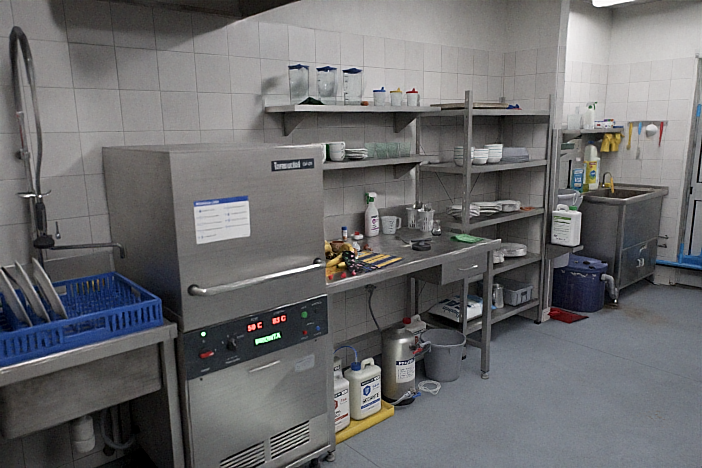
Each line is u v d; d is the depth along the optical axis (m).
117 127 2.345
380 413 2.883
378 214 3.432
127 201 2.122
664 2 4.784
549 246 4.032
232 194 1.897
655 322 4.154
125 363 1.835
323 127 3.075
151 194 1.907
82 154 2.270
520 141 4.110
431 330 3.407
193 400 1.927
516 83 4.067
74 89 2.217
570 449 2.567
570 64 4.756
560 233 3.960
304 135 2.996
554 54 3.809
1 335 1.558
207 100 2.596
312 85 2.985
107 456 2.523
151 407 2.240
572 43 4.727
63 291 2.276
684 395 3.056
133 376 1.860
